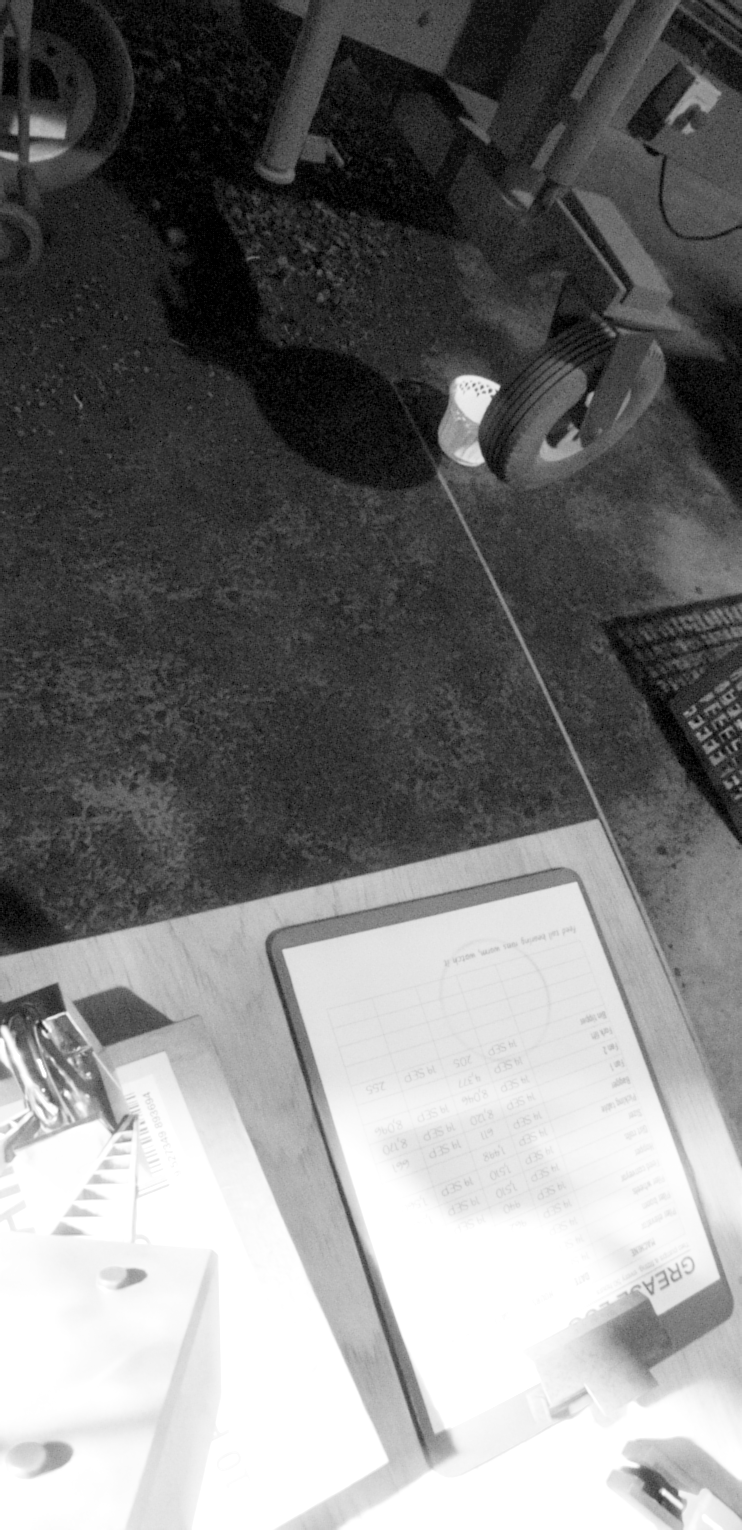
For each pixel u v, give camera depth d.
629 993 0.591
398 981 0.530
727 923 1.865
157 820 1.502
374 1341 0.440
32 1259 0.164
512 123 1.435
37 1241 0.170
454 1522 0.410
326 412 2.091
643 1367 0.459
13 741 1.467
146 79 2.504
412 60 1.405
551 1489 0.433
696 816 1.962
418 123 1.677
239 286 2.164
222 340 2.061
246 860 1.530
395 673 1.818
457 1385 0.440
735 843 1.974
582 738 1.931
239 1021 0.491
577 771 1.885
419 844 1.667
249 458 1.933
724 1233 0.539
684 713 2.034
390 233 2.578
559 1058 0.546
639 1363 0.461
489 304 2.597
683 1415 0.476
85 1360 0.134
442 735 1.794
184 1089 0.426
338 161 1.383
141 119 2.373
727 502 2.593
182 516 1.796
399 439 2.142
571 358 1.476
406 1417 0.427
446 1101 0.509
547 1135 0.522
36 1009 0.279
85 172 2.070
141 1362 0.135
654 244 3.334
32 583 1.605
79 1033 0.288
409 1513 0.406
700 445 2.686
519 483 1.743
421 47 1.386
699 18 1.402
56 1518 0.101
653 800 1.932
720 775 1.993
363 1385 0.428
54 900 1.383
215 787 1.567
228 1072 0.477
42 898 1.377
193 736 1.593
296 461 1.980
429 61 1.414
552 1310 0.475
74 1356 0.135
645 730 2.016
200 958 0.498
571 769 1.881
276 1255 0.407
